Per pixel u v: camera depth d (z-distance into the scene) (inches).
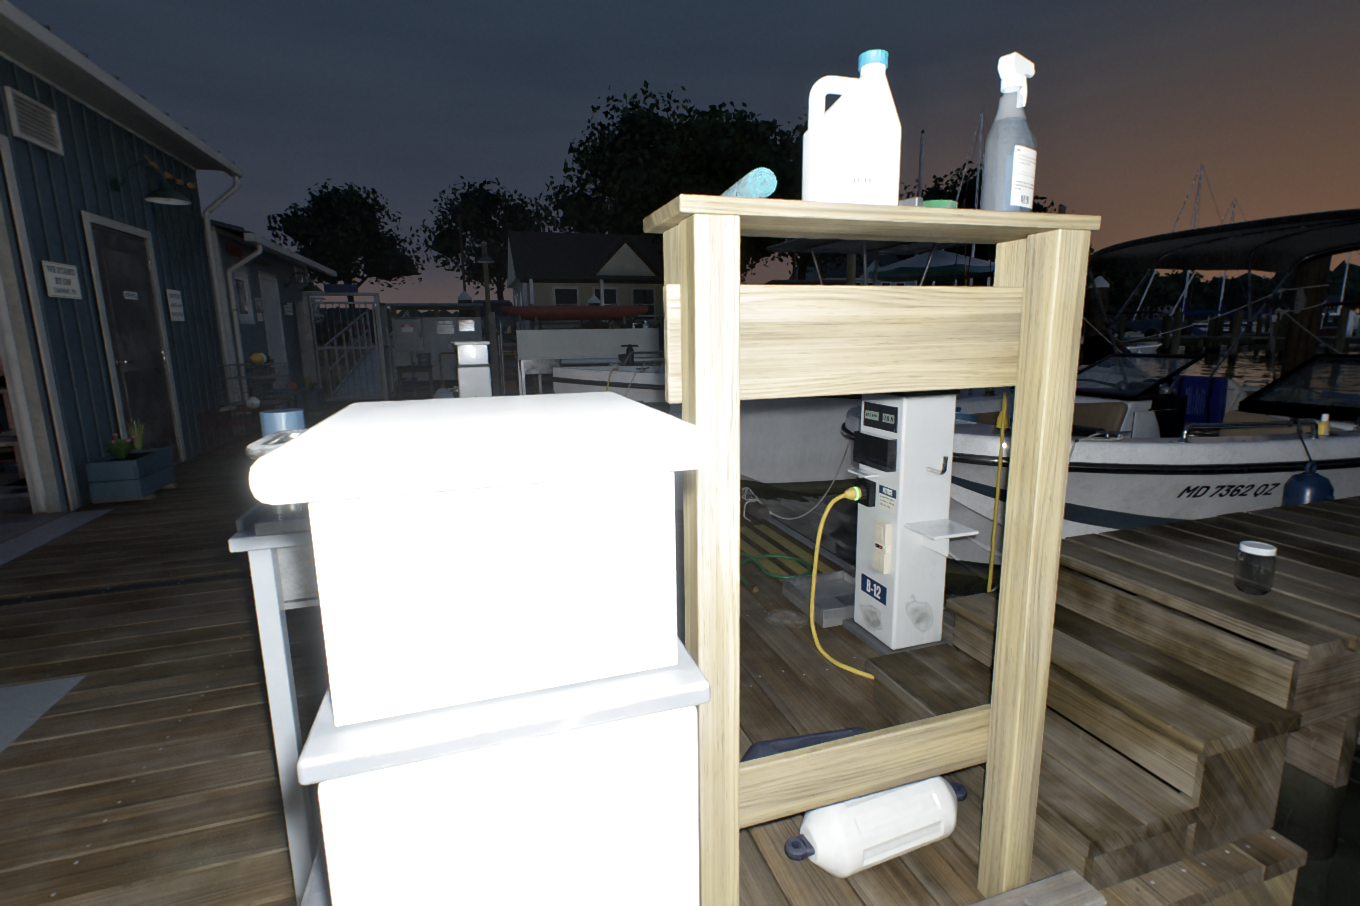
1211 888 54.30
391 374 481.71
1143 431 184.27
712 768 40.80
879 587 93.67
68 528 161.10
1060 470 45.85
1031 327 45.01
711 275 35.42
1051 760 60.94
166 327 242.83
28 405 170.89
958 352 44.76
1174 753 56.92
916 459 87.48
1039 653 48.23
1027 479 46.24
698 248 34.94
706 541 38.02
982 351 45.38
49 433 173.22
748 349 39.80
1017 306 45.68
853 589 113.03
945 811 57.03
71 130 192.31
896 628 91.24
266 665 44.75
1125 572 74.45
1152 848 55.22
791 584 111.72
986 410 196.06
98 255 200.08
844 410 220.65
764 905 53.06
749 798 45.48
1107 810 54.62
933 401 86.77
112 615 110.53
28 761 72.72
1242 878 55.65
